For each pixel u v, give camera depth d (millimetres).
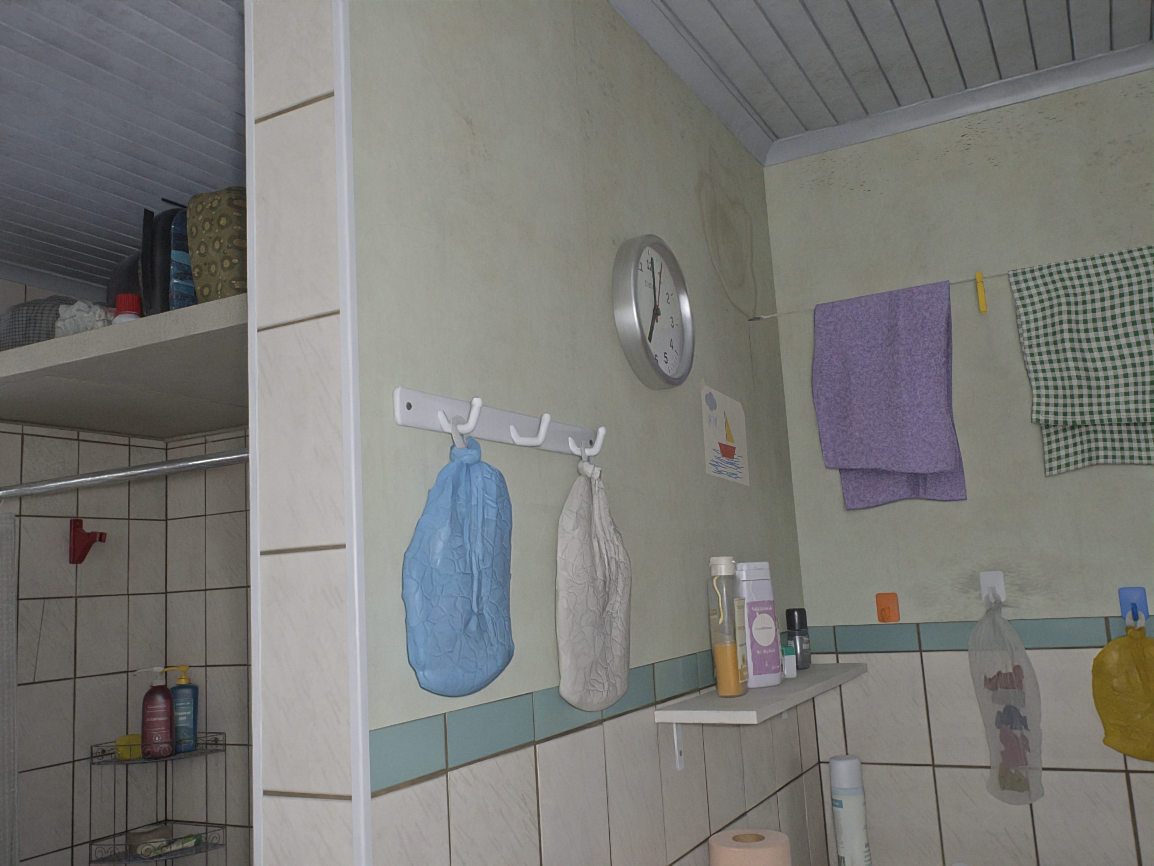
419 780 889
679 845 1345
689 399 1583
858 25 1669
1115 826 1704
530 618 1085
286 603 882
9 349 2048
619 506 1313
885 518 1938
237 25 1556
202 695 2752
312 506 879
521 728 1041
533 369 1159
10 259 2513
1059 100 1868
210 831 2609
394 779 858
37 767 2469
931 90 1910
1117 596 1739
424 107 1029
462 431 952
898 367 1738
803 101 1923
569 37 1359
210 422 2709
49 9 1488
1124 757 1709
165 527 2888
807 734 1906
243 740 2663
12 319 2179
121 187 2127
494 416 1055
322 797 842
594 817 1152
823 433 1796
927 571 1891
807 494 2015
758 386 1910
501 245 1130
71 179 2074
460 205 1065
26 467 2541
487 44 1160
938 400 1712
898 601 1910
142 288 1951
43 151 1940
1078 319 1619
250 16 981
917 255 1962
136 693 2738
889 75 1841
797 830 1783
